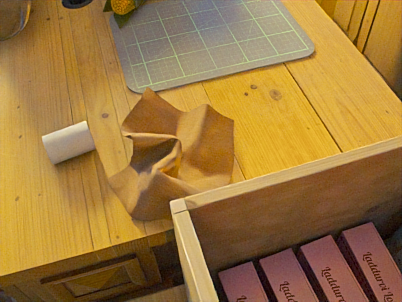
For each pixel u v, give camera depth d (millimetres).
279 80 596
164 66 617
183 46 644
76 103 581
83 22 699
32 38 678
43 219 470
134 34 667
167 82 595
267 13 692
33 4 743
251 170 502
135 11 707
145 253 540
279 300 423
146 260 558
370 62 1737
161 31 669
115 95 587
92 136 543
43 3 743
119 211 473
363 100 567
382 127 537
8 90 603
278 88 586
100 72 619
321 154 513
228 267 461
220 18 686
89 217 470
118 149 528
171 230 461
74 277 517
